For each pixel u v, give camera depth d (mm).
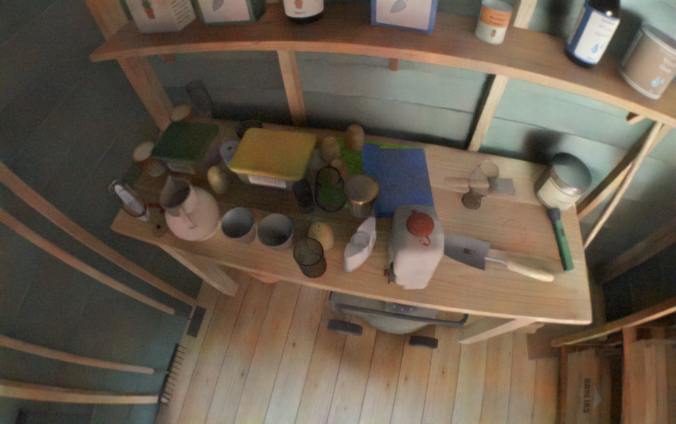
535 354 1264
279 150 808
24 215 564
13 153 511
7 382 450
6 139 484
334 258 726
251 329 1431
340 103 929
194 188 705
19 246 552
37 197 574
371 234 681
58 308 684
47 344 627
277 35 529
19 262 552
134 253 1037
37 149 583
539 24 560
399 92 846
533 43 505
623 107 427
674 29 407
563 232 689
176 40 566
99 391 817
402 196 802
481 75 724
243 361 1341
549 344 1282
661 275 960
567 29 543
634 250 1162
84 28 633
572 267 644
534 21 559
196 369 1313
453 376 1260
